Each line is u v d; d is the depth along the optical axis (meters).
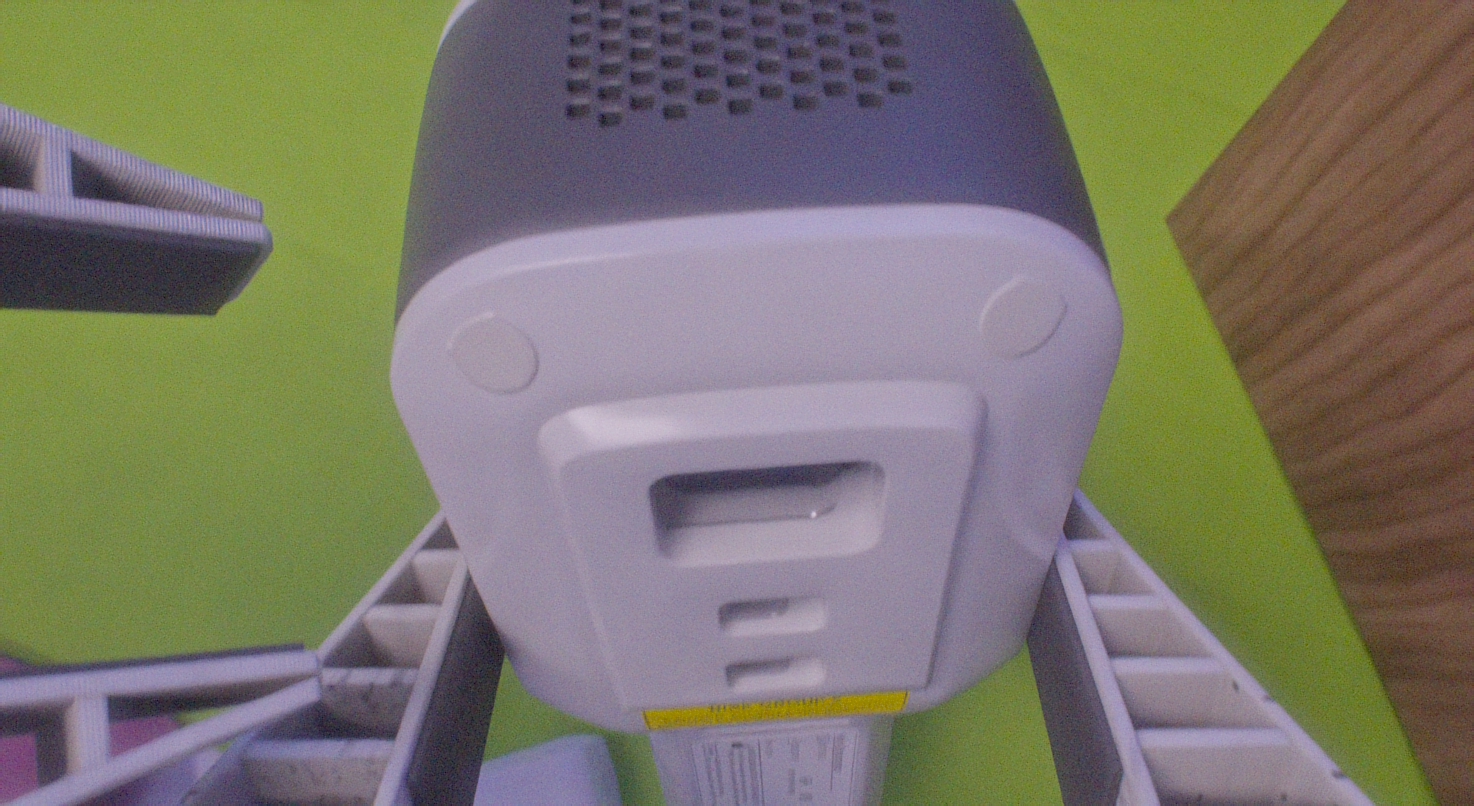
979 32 0.108
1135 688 0.123
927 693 0.150
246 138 0.418
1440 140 0.245
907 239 0.092
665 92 0.103
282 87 0.422
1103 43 0.415
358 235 0.409
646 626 0.123
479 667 0.138
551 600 0.125
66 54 0.428
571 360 0.095
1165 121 0.408
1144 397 0.389
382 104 0.419
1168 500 0.381
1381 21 0.249
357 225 0.410
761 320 0.094
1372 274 0.286
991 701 0.370
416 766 0.115
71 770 0.089
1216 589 0.375
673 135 0.098
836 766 0.204
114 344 0.404
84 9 0.431
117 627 0.384
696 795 0.212
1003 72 0.106
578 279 0.092
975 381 0.100
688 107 0.100
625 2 0.110
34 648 0.384
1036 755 0.367
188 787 0.374
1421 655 0.326
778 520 0.117
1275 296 0.335
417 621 0.131
